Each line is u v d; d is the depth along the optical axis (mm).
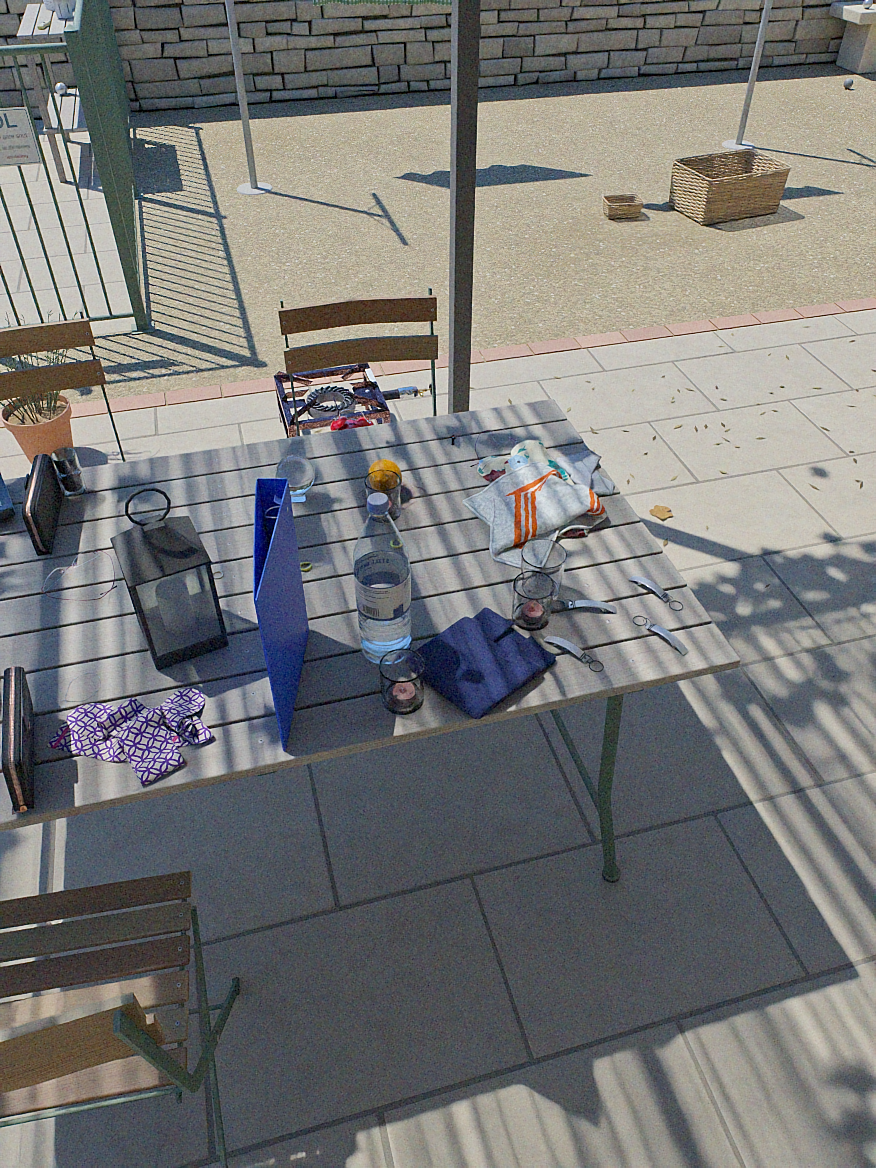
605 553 1683
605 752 1685
